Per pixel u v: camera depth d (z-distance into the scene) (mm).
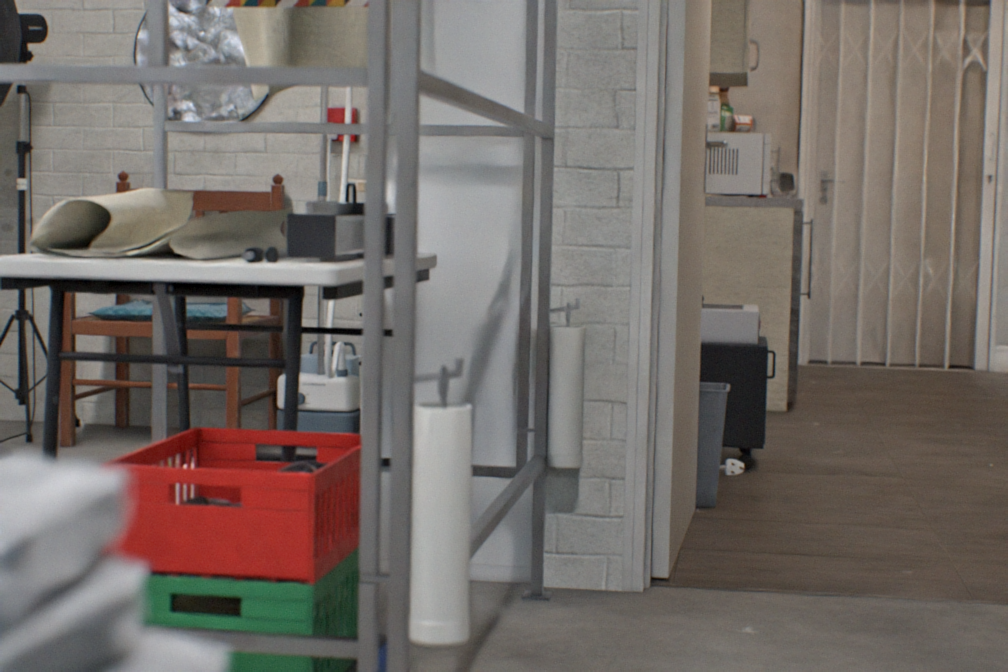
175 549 2268
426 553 2106
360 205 3110
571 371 3551
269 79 2115
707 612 3529
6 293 6261
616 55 3623
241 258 2955
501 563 3765
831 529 4484
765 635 3348
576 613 3495
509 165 3695
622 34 3618
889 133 9337
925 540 4361
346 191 3093
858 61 9332
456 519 2105
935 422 6846
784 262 7063
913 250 9365
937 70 9274
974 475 5472
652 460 3718
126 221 2851
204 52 6058
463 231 3722
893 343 9419
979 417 7049
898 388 8149
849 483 5255
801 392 7872
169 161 6130
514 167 3694
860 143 9364
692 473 4517
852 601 3658
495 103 2731
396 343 2115
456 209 3720
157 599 2278
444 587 2106
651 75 3612
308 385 5691
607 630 3360
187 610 2489
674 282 3758
